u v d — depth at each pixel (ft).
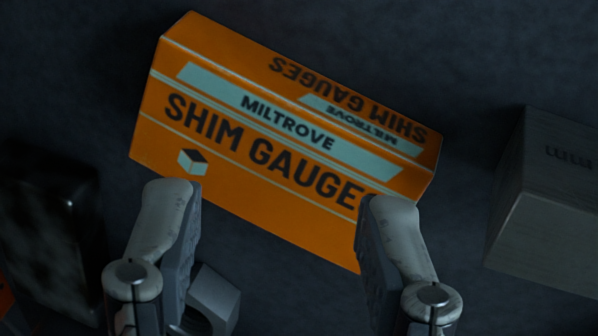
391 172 0.594
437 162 0.605
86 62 0.699
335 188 0.614
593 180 0.534
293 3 0.617
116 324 0.365
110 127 0.731
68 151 0.765
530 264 0.526
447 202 0.678
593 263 0.514
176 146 0.633
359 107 0.622
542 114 0.602
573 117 0.608
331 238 0.642
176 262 0.417
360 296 0.763
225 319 0.757
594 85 0.590
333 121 0.589
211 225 0.762
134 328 0.350
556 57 0.586
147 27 0.661
